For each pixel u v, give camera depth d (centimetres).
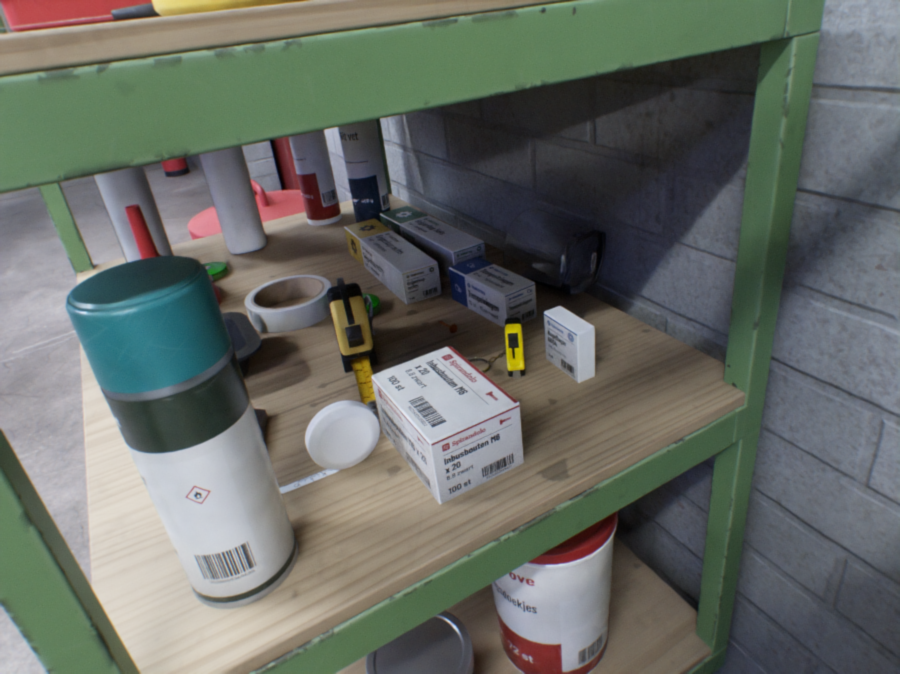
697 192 55.8
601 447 46.4
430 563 38.7
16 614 26.4
